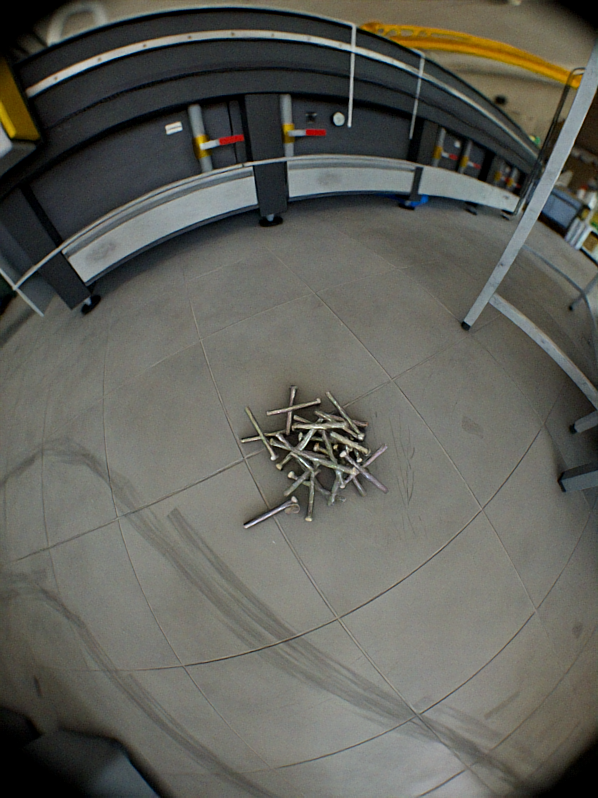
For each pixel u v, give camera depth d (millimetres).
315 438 352
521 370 438
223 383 425
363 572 269
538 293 645
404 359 448
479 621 197
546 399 397
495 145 589
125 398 412
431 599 235
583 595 149
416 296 550
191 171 478
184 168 455
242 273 607
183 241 796
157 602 225
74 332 552
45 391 429
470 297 567
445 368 437
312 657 196
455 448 356
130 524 289
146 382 431
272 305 528
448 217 999
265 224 775
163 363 454
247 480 341
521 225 227
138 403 406
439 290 572
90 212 374
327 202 977
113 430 375
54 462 327
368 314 509
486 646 165
